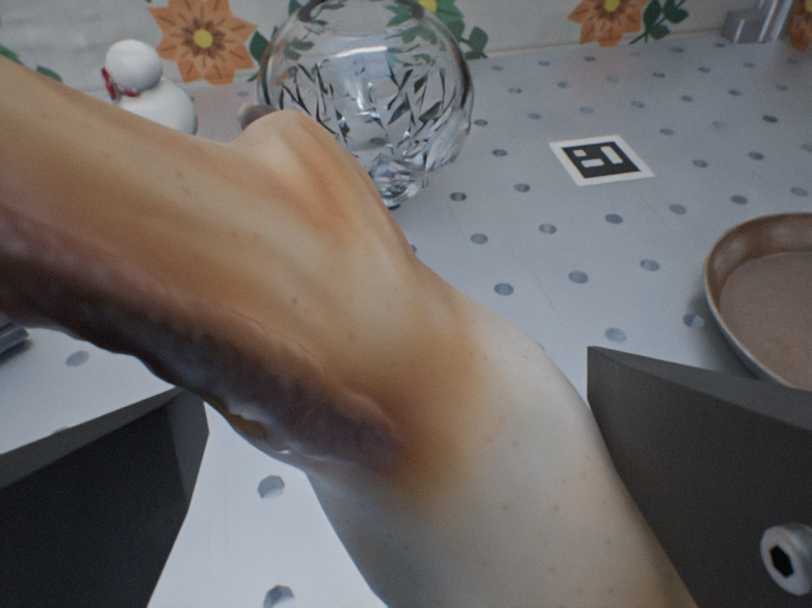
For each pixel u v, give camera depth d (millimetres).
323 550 262
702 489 72
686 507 76
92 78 554
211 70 573
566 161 485
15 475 61
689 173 472
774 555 58
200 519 272
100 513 72
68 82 552
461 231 420
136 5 521
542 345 346
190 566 257
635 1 621
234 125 527
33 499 62
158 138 67
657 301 371
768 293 368
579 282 397
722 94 568
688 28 656
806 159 487
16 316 50
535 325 357
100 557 72
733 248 381
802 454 56
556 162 484
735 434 65
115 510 75
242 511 274
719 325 325
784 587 57
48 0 504
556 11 609
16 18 508
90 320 52
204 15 539
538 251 405
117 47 261
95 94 564
